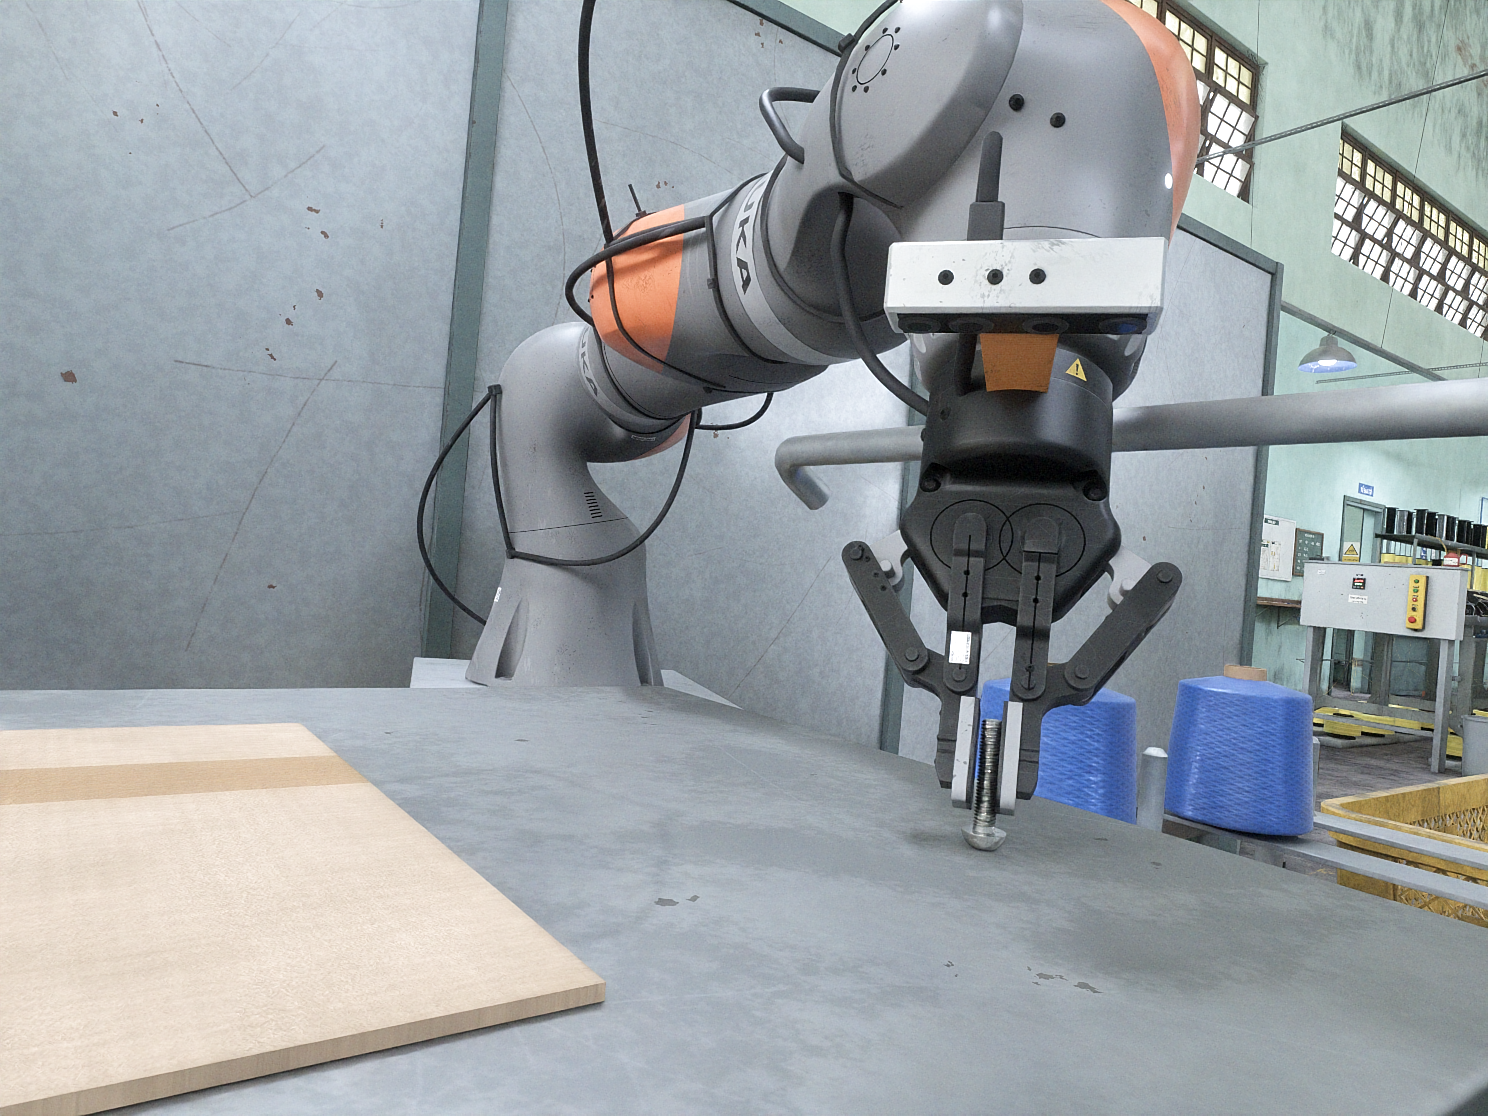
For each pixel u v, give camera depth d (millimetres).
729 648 1831
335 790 337
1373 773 5582
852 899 284
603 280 748
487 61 1494
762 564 1869
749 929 254
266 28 1328
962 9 391
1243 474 2926
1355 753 6327
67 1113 151
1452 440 12441
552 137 1579
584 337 982
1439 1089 200
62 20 1196
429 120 1462
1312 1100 191
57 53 1194
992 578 372
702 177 1751
